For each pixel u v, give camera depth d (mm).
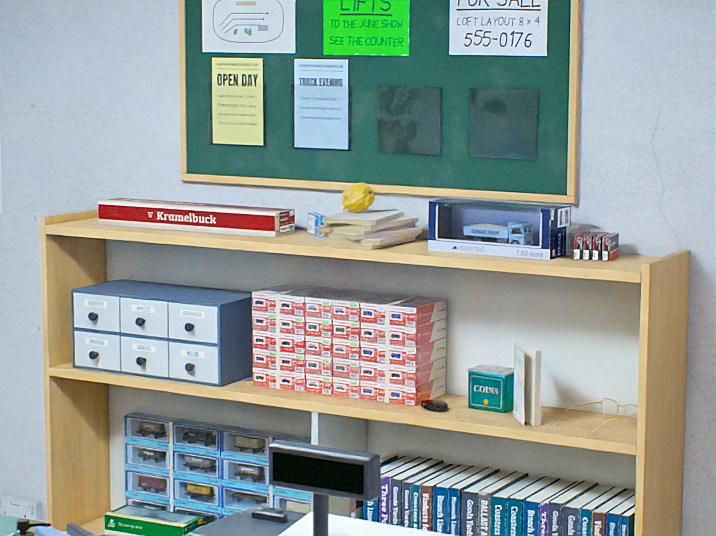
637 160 3711
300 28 4082
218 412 4347
